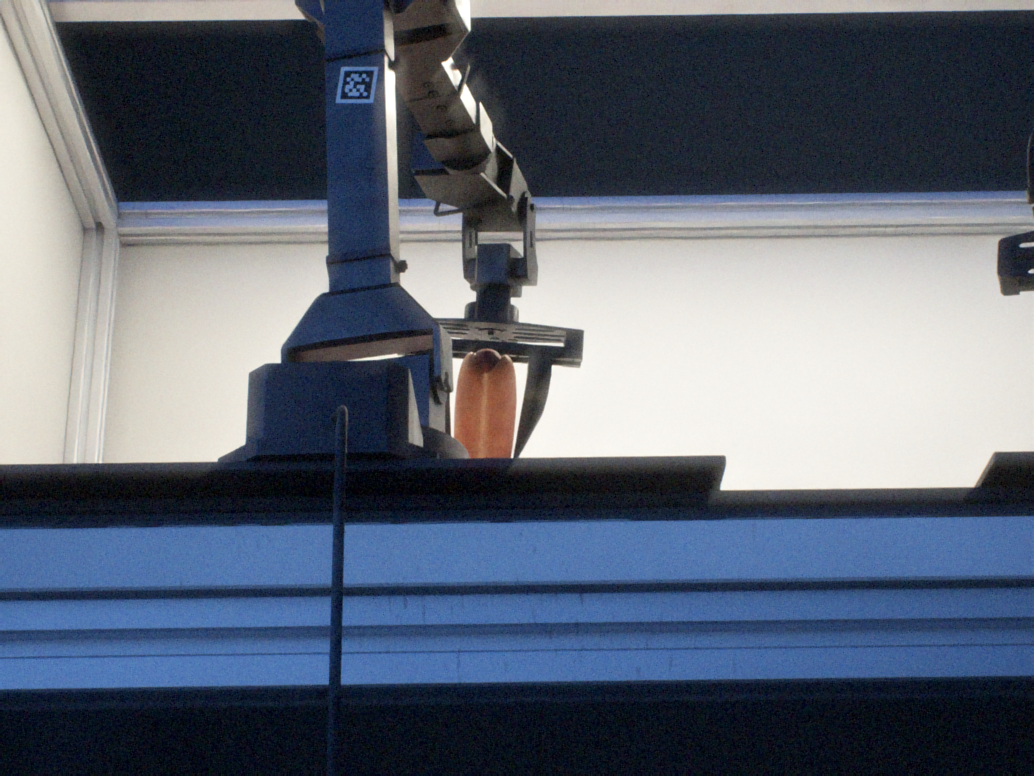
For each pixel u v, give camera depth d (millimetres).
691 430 2377
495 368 1467
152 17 2124
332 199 1208
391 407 961
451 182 1517
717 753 1228
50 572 941
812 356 2421
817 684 933
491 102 2769
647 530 950
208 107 2760
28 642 947
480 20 2830
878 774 1281
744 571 941
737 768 1263
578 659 932
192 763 1233
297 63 2794
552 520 953
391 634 948
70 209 2376
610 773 1270
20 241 2124
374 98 1223
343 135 1220
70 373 2364
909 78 2794
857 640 948
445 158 1492
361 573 941
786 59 2806
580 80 2787
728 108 2768
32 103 2188
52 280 2275
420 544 947
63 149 2287
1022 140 2750
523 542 948
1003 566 942
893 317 2444
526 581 939
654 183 2713
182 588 939
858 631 950
